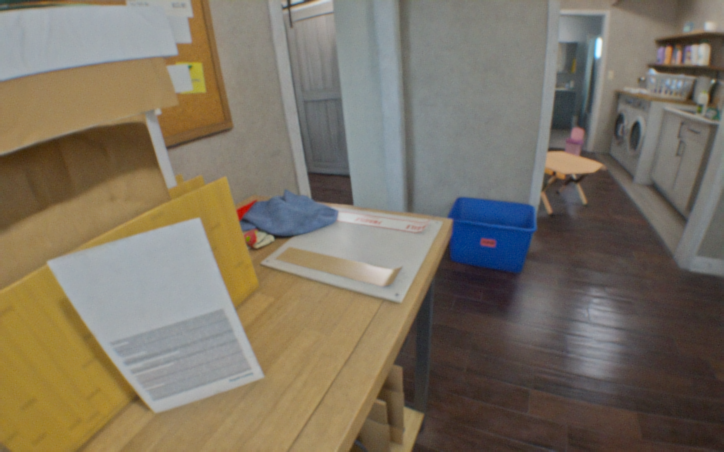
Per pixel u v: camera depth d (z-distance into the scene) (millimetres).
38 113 170
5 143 153
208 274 261
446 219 662
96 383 267
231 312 286
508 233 1736
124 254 222
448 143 2069
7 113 151
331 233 639
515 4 1488
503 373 1231
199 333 280
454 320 1556
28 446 196
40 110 171
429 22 1749
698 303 1340
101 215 275
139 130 301
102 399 272
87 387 258
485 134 1924
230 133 831
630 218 2297
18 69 174
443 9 1676
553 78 1572
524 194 1979
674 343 1165
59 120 185
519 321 1487
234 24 764
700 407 865
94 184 263
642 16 3074
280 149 1034
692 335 1173
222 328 289
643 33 3165
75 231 250
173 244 237
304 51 3420
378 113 2202
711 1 2088
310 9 3119
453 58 1793
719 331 1142
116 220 289
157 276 241
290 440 269
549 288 1678
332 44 3230
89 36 219
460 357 1341
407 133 2173
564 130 5766
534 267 1875
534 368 1226
